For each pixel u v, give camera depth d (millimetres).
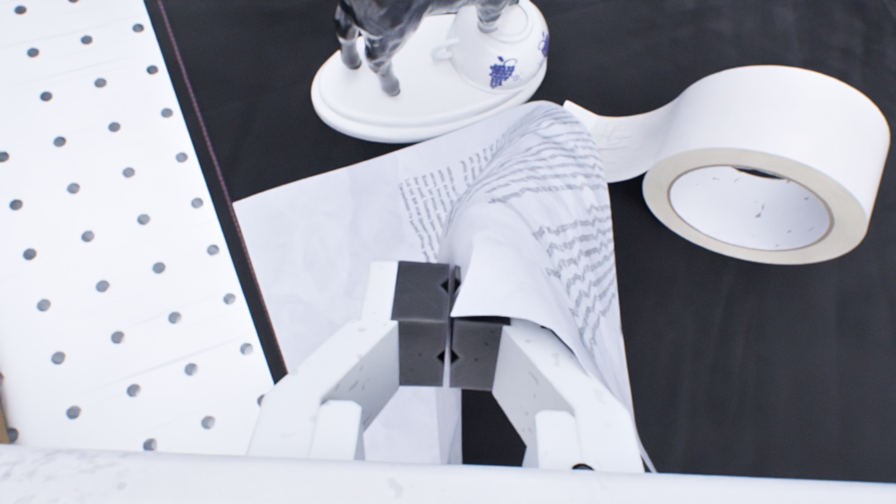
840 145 235
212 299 279
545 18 344
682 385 302
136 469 66
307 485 66
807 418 308
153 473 66
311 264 287
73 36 300
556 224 150
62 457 67
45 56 295
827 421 309
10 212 275
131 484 64
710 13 363
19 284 268
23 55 294
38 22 299
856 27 378
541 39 297
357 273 290
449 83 306
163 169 290
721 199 315
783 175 242
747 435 301
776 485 70
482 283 99
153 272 278
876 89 368
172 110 300
